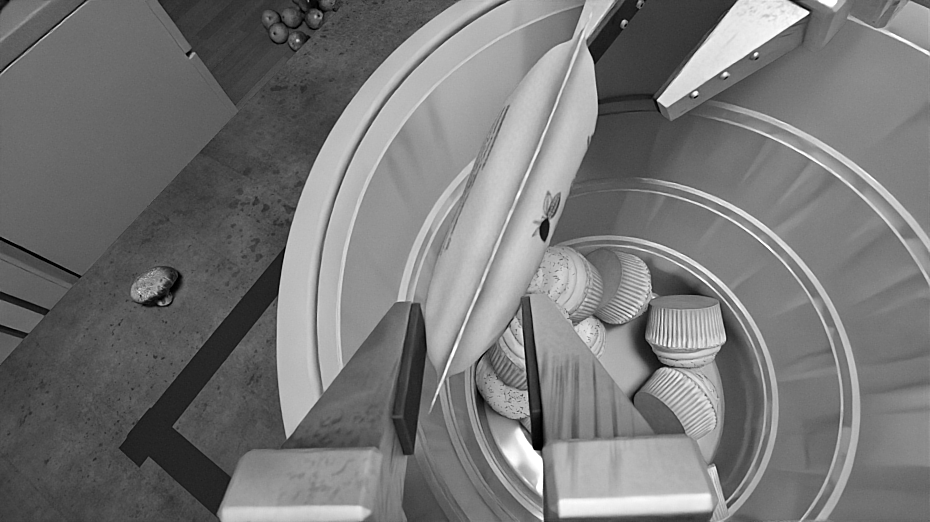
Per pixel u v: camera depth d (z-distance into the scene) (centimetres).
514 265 10.3
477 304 9.7
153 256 54.3
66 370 49.3
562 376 9.0
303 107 62.0
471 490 26.3
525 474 41.7
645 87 28.5
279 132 60.5
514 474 40.7
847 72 23.5
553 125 9.3
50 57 71.7
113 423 46.7
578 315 38.0
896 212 25.0
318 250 16.7
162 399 47.3
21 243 79.7
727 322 40.4
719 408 42.8
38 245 82.3
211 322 50.4
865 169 25.8
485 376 38.1
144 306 51.8
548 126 8.4
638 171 34.6
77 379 48.8
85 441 46.1
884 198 25.3
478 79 23.6
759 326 37.5
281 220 55.1
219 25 182.5
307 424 8.5
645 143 32.0
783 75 25.4
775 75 25.6
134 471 44.6
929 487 21.5
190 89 94.5
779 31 12.9
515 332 33.1
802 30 13.4
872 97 23.4
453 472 24.9
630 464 7.1
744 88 27.1
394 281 24.2
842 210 27.6
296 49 169.2
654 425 40.2
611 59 26.5
